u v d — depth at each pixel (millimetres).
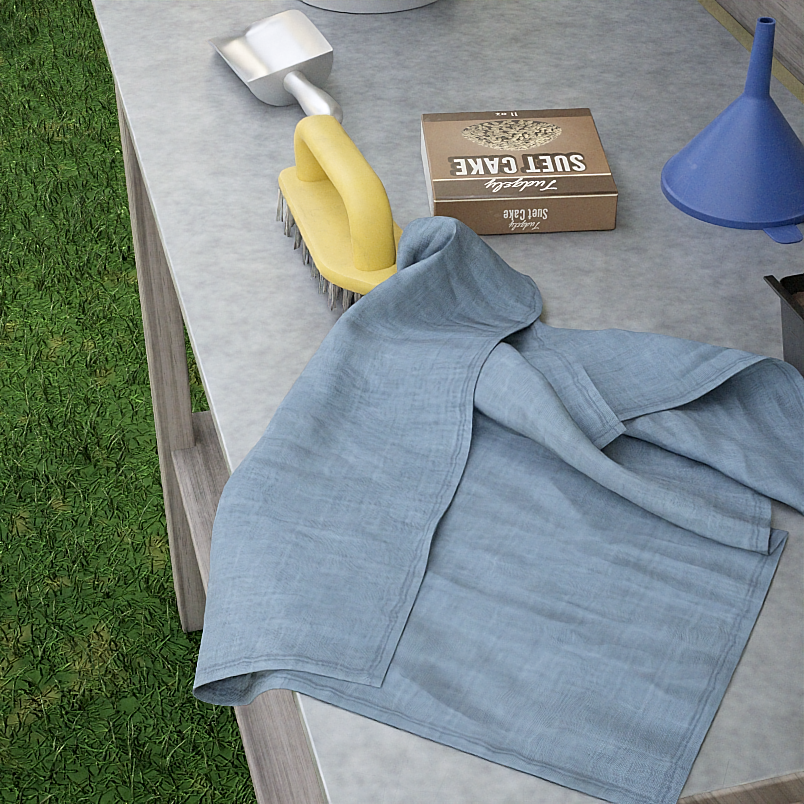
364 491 881
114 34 1355
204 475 1804
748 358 930
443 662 781
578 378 902
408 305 978
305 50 1286
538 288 1044
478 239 997
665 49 1326
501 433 921
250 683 824
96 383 2368
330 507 871
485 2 1403
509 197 1079
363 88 1273
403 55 1320
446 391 922
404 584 823
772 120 1099
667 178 1139
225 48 1326
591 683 770
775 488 868
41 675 1952
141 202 1647
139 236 1669
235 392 957
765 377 946
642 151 1189
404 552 842
